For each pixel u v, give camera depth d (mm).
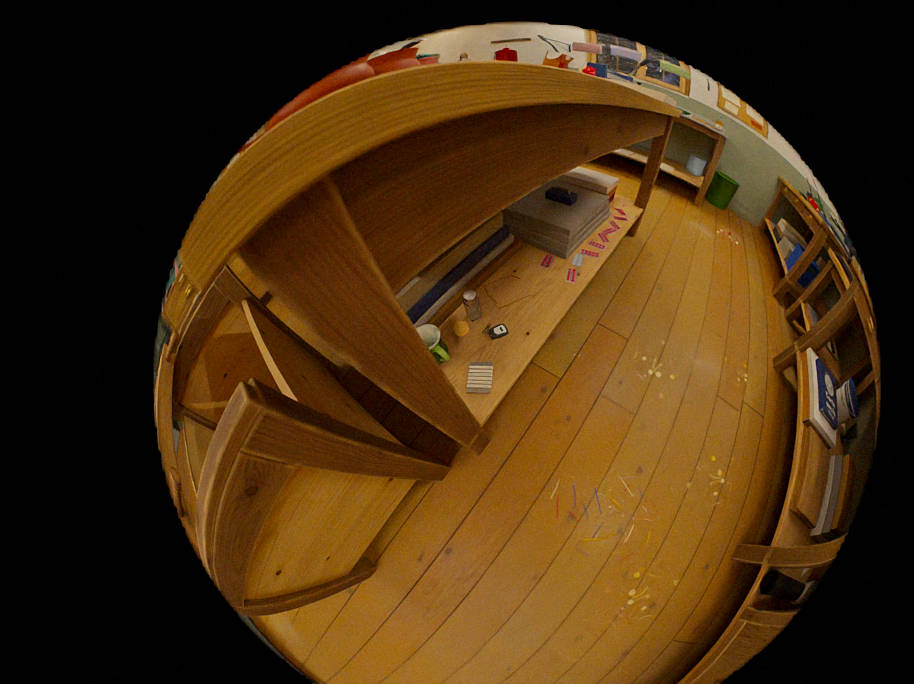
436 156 153
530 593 630
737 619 340
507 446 833
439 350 625
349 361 182
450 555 683
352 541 462
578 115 242
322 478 300
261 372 607
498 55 216
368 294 165
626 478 776
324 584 397
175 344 196
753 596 370
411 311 668
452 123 137
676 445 815
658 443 821
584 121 263
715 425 838
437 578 648
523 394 910
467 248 741
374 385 935
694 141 1382
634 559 660
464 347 751
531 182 279
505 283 862
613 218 1067
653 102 291
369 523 503
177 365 234
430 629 563
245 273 917
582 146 312
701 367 947
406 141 122
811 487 453
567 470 795
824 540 310
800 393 662
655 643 499
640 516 720
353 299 155
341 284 140
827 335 551
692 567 622
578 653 519
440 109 88
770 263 1370
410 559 672
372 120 66
